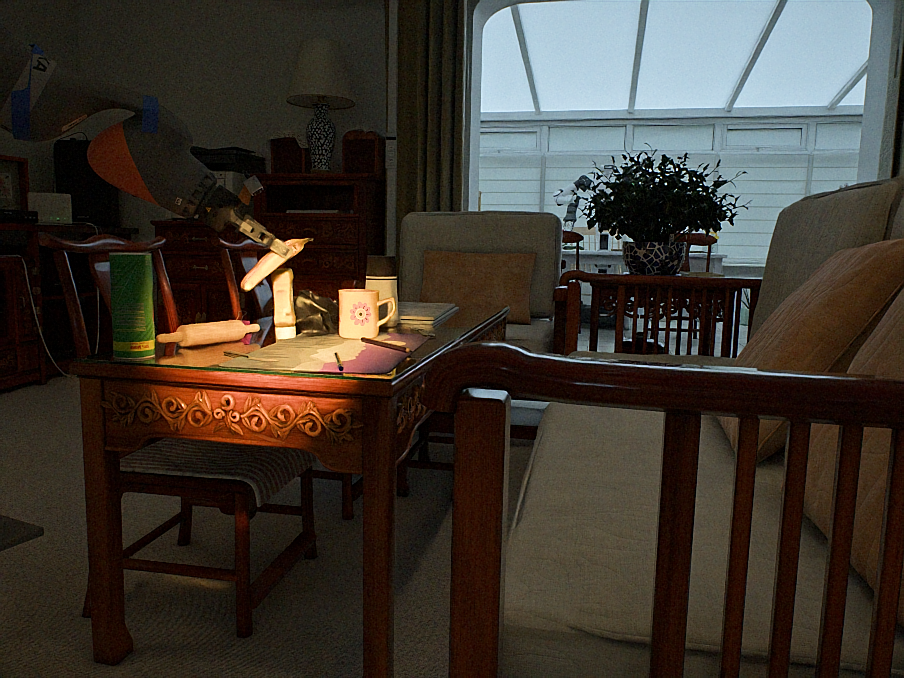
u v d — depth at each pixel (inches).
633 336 90.87
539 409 127.60
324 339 57.21
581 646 24.93
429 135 141.36
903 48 124.27
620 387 20.47
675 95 279.84
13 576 61.28
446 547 68.97
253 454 55.51
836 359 40.45
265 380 43.21
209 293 148.90
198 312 149.74
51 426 109.41
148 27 162.53
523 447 103.50
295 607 57.12
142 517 74.74
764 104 283.79
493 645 22.66
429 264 120.24
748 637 24.50
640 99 286.03
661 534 21.28
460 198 142.54
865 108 142.37
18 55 41.58
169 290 64.68
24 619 54.49
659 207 98.02
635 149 301.47
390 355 49.87
